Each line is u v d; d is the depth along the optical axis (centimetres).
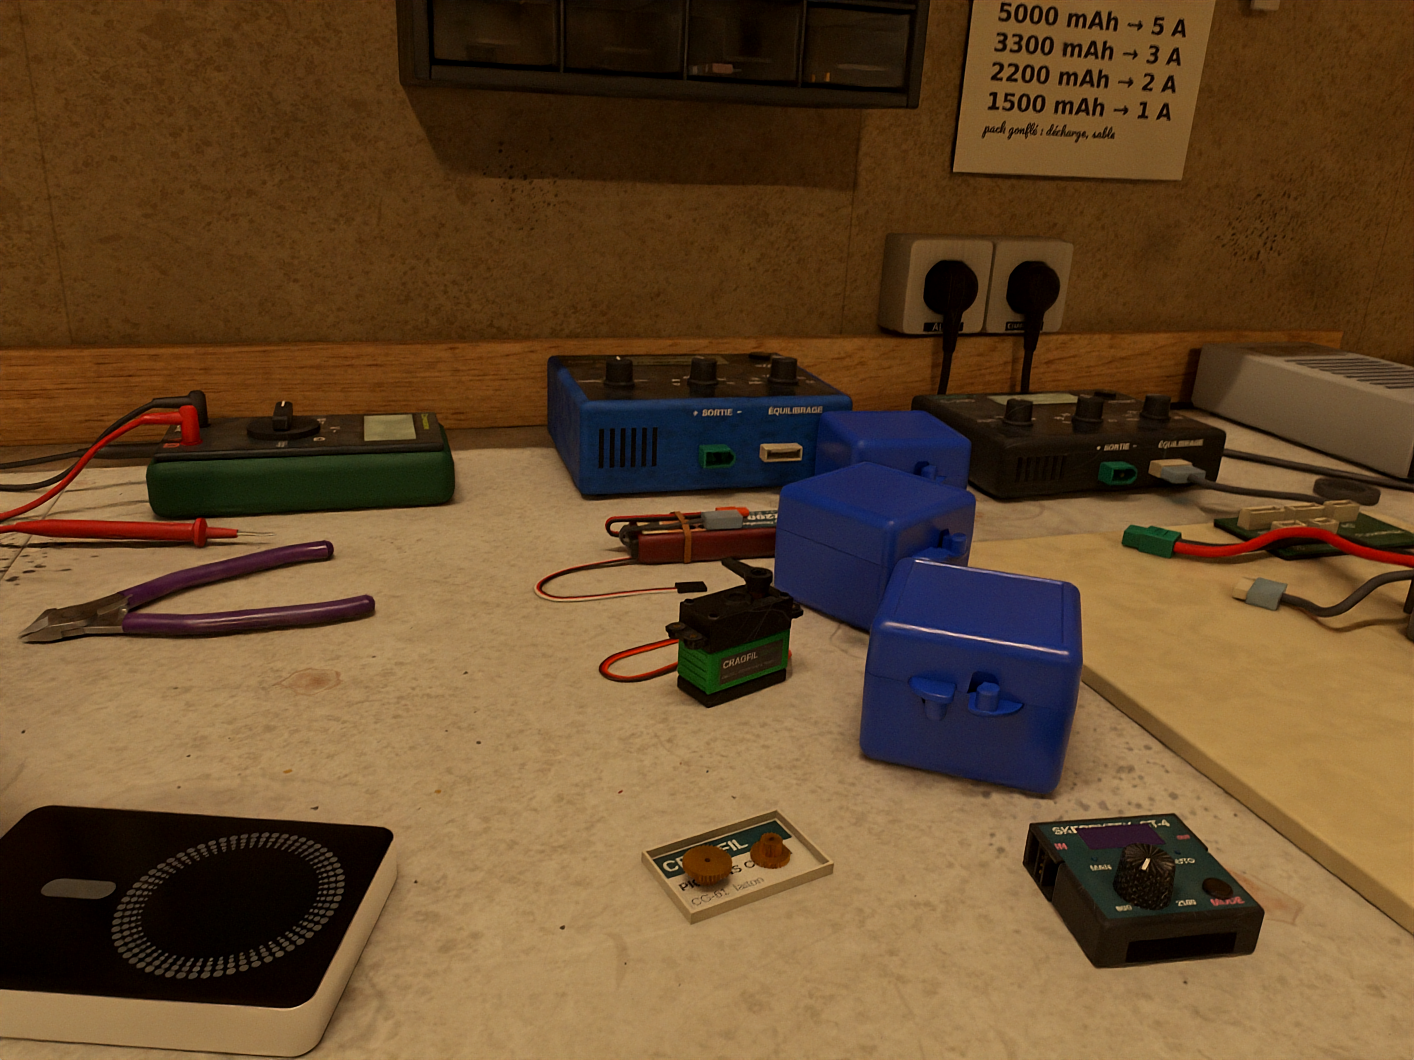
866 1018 26.5
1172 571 53.0
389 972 27.2
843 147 78.4
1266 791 35.1
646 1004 26.6
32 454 64.8
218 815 30.5
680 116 74.1
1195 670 43.1
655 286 77.7
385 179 69.7
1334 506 59.4
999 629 35.2
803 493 47.6
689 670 40.6
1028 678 34.3
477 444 71.1
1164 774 37.4
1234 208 90.7
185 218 67.0
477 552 53.6
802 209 79.1
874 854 32.5
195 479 55.0
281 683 40.5
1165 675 42.5
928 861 32.3
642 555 52.6
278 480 56.2
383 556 52.5
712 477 62.9
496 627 45.8
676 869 31.3
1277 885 32.0
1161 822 32.2
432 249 72.1
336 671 41.6
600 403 59.8
